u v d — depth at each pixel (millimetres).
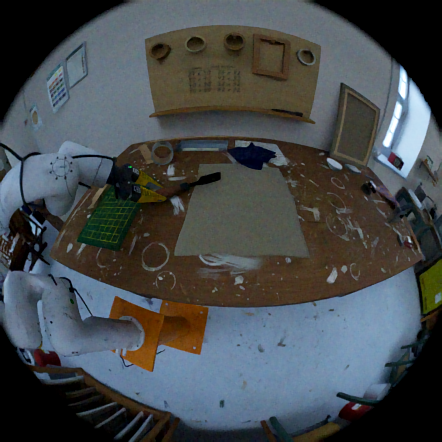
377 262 255
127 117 619
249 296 249
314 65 302
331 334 724
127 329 281
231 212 375
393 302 659
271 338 801
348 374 394
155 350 302
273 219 360
